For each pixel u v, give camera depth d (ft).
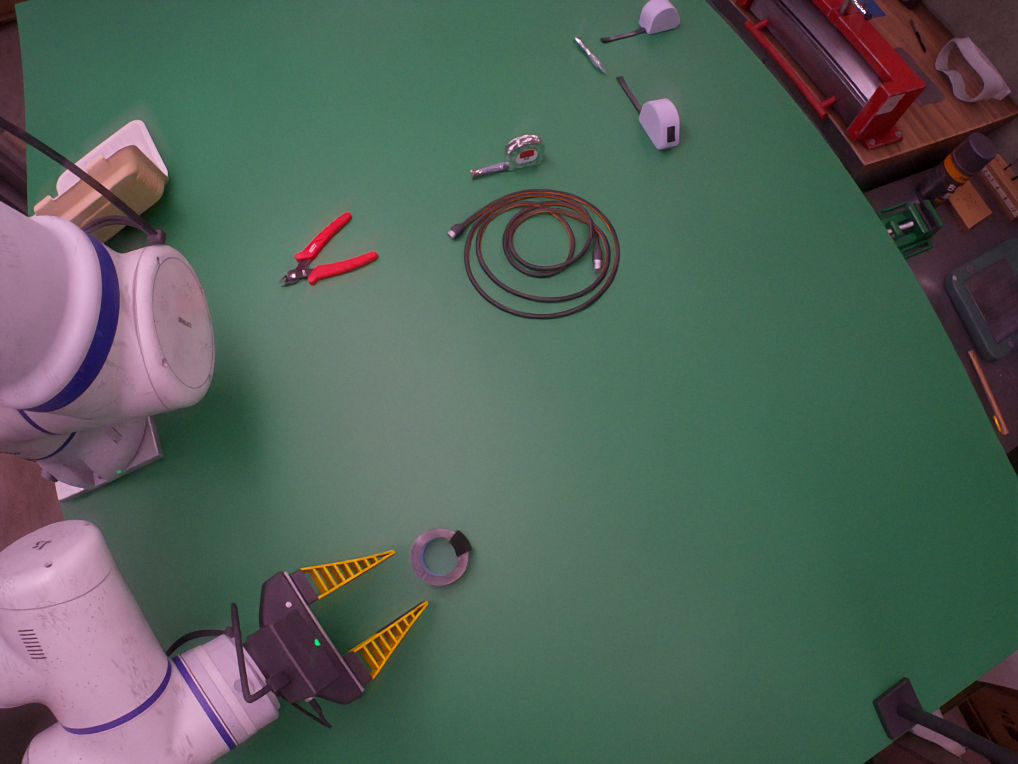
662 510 2.184
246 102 2.751
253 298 2.415
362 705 1.944
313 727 1.907
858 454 2.251
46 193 2.602
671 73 2.838
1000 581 2.068
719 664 2.003
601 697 1.970
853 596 2.071
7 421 1.415
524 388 2.317
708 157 2.672
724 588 2.093
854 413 2.305
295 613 1.375
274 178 2.599
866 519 2.167
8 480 5.010
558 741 1.917
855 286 2.488
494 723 1.937
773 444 2.263
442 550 2.130
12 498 4.954
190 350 1.649
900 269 2.527
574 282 2.455
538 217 2.545
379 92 2.758
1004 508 2.169
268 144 2.661
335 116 2.710
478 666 2.003
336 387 2.306
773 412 2.303
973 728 4.370
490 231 2.520
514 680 1.989
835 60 2.886
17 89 6.685
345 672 1.626
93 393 1.308
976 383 2.900
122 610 1.149
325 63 2.827
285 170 2.612
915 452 2.253
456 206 2.555
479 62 2.825
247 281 2.438
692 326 2.407
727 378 2.343
